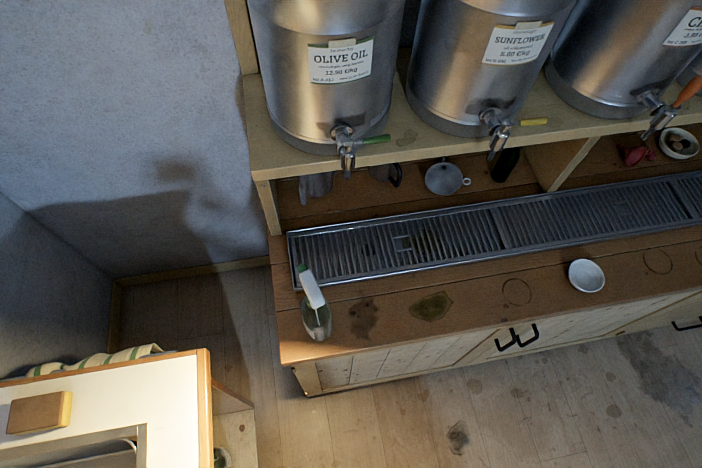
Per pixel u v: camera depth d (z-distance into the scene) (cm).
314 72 65.1
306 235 108.0
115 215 139.2
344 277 102.9
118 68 91.7
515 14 62.0
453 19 66.8
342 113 73.3
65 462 88.5
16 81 89.9
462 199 116.5
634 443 161.2
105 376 82.9
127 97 98.9
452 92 77.7
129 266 171.9
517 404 166.8
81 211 133.9
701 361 176.7
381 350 105.9
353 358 112.2
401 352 117.2
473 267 107.0
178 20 84.8
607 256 109.5
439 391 168.5
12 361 113.7
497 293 103.9
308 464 155.1
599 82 84.0
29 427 75.2
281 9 57.2
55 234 142.3
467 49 69.2
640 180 118.8
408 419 163.3
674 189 118.0
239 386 167.3
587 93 87.2
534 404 166.9
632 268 108.0
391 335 98.4
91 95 96.5
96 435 77.8
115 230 147.0
